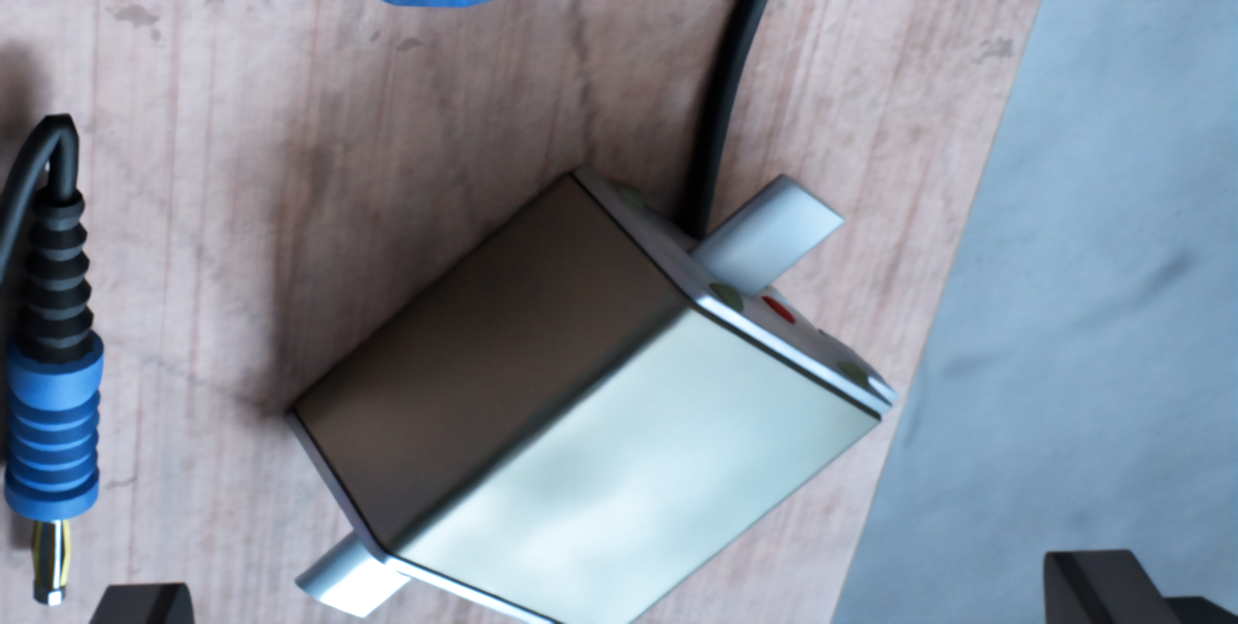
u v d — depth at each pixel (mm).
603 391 235
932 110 273
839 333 293
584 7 241
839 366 256
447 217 252
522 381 239
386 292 256
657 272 237
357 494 245
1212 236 1680
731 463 252
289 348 255
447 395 245
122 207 233
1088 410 1759
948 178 282
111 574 267
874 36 261
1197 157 1612
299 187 241
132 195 233
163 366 249
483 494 238
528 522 244
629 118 254
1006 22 268
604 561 254
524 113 247
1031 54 1473
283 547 276
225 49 226
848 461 311
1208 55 1545
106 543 263
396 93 238
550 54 243
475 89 242
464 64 239
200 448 260
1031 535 1841
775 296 273
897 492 1726
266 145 235
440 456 241
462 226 254
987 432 1724
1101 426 1781
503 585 249
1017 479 1781
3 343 238
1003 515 1806
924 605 1843
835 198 276
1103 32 1487
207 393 255
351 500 246
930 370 1645
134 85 224
